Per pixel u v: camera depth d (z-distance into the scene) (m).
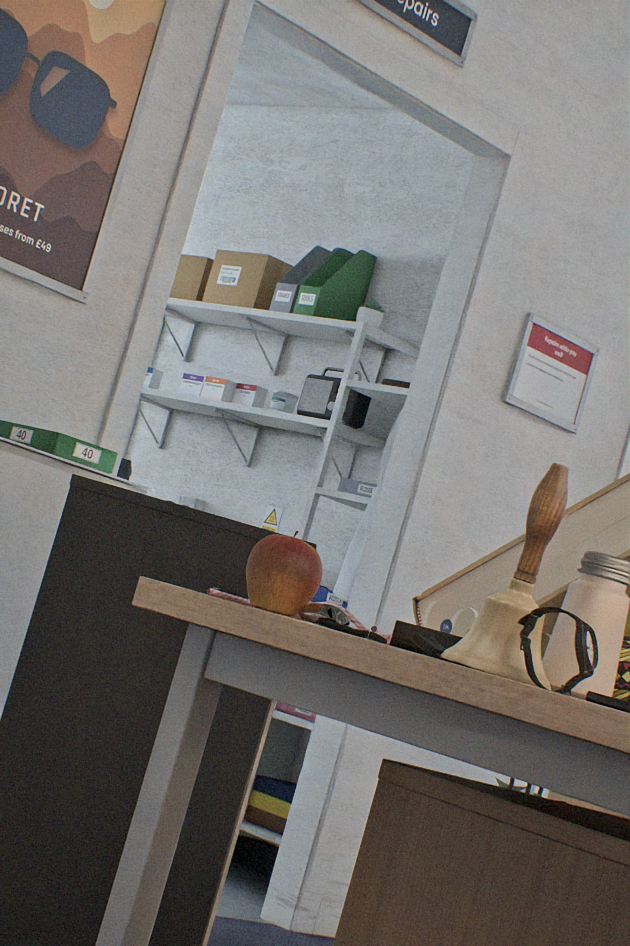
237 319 7.016
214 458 7.123
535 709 1.411
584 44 5.710
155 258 4.732
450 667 1.469
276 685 1.631
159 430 7.324
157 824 1.677
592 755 1.419
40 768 3.158
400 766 1.759
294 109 7.289
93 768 3.158
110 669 3.169
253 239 7.266
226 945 4.843
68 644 3.173
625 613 1.535
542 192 5.680
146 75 4.637
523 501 5.821
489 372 5.636
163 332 7.465
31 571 4.232
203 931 3.137
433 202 6.730
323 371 6.707
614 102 5.840
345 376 6.324
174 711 1.694
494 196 5.544
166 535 3.185
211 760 3.157
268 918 5.449
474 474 5.655
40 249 4.506
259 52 6.743
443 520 5.592
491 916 1.662
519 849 1.659
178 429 7.283
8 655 4.223
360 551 5.653
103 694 3.166
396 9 5.166
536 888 1.640
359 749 5.467
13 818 3.153
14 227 4.450
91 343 4.655
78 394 4.650
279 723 6.449
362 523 5.704
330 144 7.122
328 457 6.306
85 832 3.150
